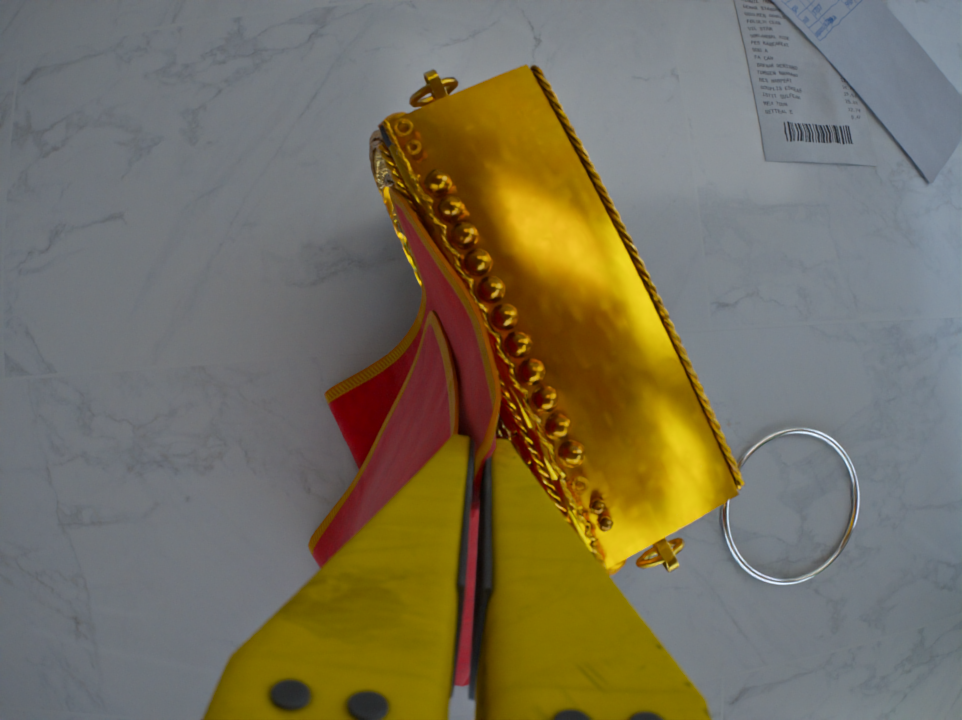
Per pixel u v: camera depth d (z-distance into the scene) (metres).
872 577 0.308
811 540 0.306
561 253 0.176
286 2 0.292
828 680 0.305
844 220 0.311
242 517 0.285
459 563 0.106
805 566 0.305
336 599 0.090
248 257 0.288
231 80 0.289
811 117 0.311
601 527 0.172
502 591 0.098
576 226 0.176
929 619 0.311
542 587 0.099
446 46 0.297
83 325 0.281
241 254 0.288
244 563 0.284
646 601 0.298
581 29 0.303
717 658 0.300
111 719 0.276
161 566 0.281
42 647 0.274
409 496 0.123
